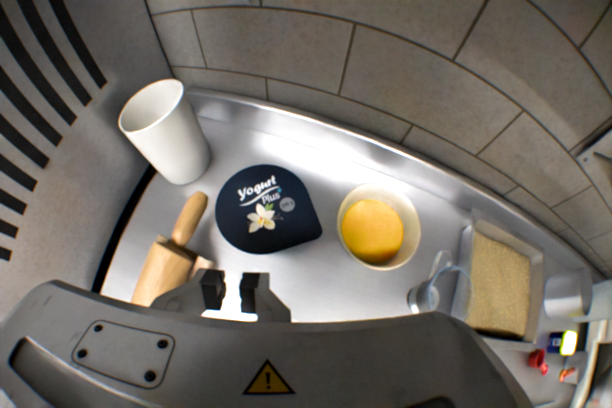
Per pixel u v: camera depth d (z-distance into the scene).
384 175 0.331
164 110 0.249
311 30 0.176
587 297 0.192
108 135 0.207
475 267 0.281
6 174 0.068
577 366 0.166
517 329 0.242
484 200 0.279
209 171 0.310
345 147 0.308
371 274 0.277
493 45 0.112
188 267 0.225
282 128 0.316
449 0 0.099
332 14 0.153
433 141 0.253
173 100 0.240
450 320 0.069
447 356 0.054
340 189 0.316
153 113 0.239
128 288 0.238
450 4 0.101
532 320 0.236
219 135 0.334
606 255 0.193
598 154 0.097
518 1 0.062
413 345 0.060
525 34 0.083
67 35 0.076
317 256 0.280
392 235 0.278
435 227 0.308
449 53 0.144
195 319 0.064
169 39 0.210
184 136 0.228
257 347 0.058
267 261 0.273
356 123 0.281
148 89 0.206
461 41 0.127
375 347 0.060
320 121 0.281
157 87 0.212
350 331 0.067
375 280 0.275
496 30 0.098
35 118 0.088
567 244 0.259
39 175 0.116
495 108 0.167
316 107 0.278
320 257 0.280
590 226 0.187
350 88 0.232
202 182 0.303
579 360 0.171
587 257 0.246
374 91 0.223
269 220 0.229
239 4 0.157
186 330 0.058
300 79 0.242
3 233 0.071
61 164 0.146
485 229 0.290
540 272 0.260
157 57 0.225
